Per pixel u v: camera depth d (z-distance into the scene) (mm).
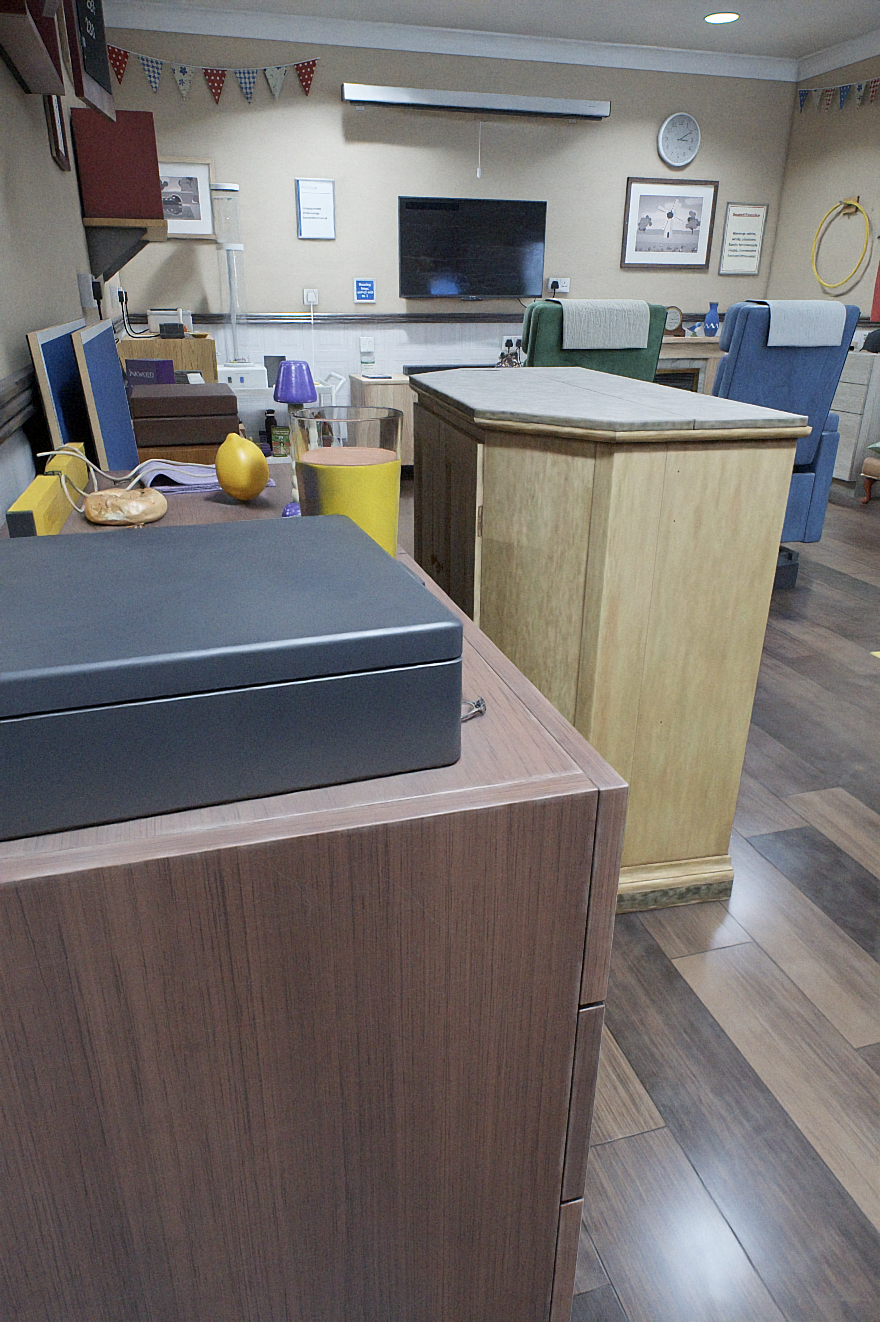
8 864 381
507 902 455
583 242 5746
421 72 5107
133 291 5128
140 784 406
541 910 464
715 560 1434
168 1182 464
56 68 1726
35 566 515
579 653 1482
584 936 481
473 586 1572
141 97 4778
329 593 471
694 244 5951
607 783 450
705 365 6102
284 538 576
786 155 5899
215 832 405
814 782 2122
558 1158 550
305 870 411
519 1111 522
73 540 569
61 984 398
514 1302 598
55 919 384
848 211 5407
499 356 5533
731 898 1711
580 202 5642
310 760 432
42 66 1530
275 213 5178
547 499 1425
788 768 2184
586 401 1524
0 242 1276
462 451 1578
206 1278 502
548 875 455
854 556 3976
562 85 5345
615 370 3192
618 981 1503
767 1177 1169
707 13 4687
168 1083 438
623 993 1477
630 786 1584
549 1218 572
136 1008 415
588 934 483
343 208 5269
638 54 5363
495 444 1452
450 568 1797
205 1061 439
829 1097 1287
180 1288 499
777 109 5764
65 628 419
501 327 5811
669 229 5863
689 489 1375
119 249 2973
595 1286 1040
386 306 5556
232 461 1002
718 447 1357
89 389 1260
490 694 546
